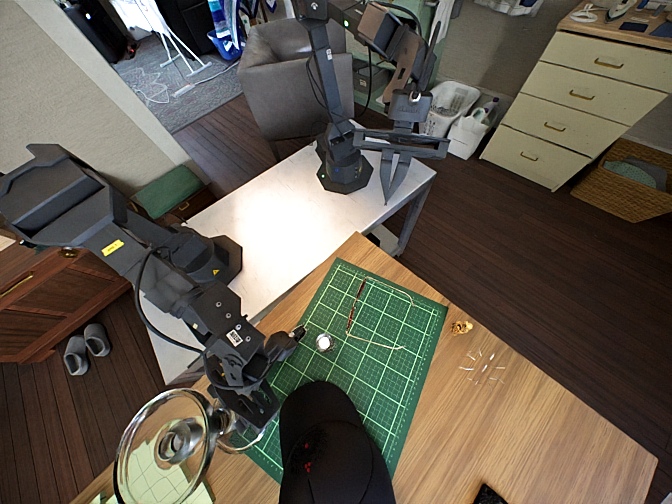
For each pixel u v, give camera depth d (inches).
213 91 100.32
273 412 12.58
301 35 56.70
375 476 11.37
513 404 15.19
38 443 42.75
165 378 20.67
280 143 78.15
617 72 37.05
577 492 12.96
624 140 50.83
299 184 30.50
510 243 52.07
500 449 14.20
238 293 23.91
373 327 18.39
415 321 18.27
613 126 41.62
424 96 8.77
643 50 33.85
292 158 33.14
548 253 50.02
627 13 36.88
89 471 39.89
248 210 29.26
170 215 55.21
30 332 44.91
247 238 27.17
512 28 53.48
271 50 56.08
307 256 25.15
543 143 51.31
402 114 9.39
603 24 35.92
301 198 29.28
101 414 44.06
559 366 40.09
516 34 53.70
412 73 11.79
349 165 26.70
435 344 17.33
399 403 15.82
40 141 42.76
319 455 11.58
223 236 27.25
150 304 24.37
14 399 47.06
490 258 50.88
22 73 36.92
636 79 36.15
